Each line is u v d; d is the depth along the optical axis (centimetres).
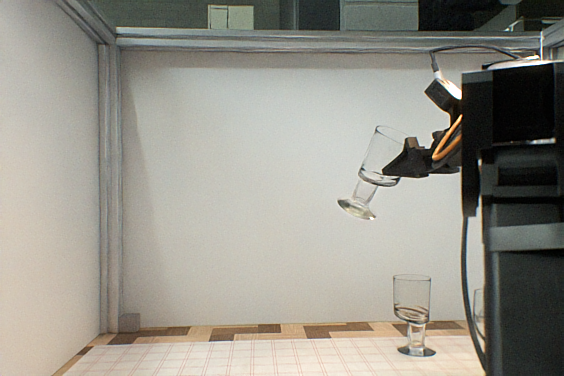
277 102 111.4
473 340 38.6
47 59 79.8
